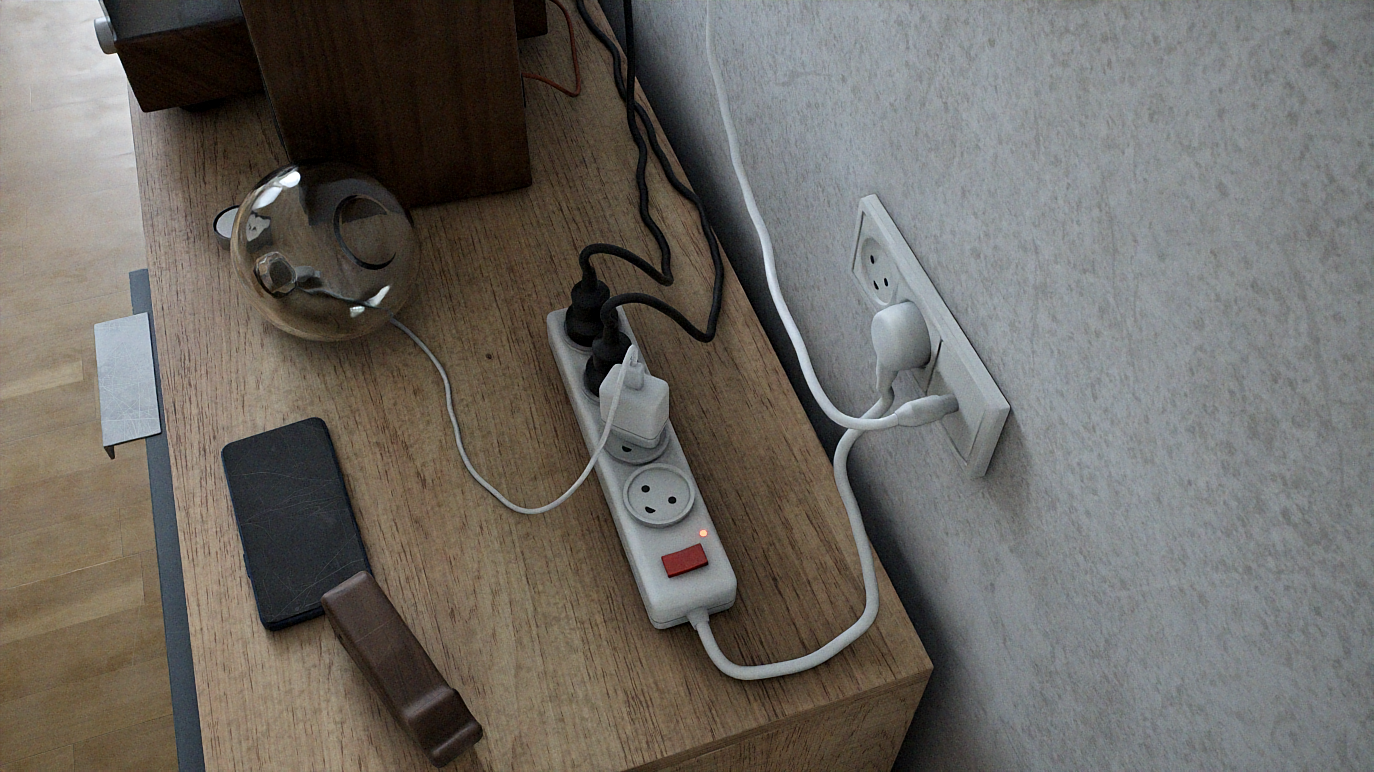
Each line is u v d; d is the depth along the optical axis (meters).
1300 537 0.434
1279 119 0.393
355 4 0.832
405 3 0.842
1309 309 0.402
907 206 0.675
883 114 0.674
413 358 0.898
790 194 0.851
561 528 0.813
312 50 0.851
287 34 0.836
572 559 0.799
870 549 0.766
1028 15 0.515
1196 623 0.510
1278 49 0.386
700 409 0.875
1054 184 0.528
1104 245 0.504
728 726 0.732
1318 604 0.434
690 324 0.835
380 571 0.791
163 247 0.961
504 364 0.897
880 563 0.802
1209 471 0.475
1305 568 0.436
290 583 0.774
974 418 0.639
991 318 0.614
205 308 0.924
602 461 0.803
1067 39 0.492
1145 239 0.477
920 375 0.691
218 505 0.819
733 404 0.878
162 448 0.871
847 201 0.755
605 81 1.096
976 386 0.626
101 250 1.611
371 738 0.723
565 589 0.785
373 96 0.894
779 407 0.878
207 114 1.058
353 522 0.803
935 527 0.753
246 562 0.785
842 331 0.821
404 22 0.853
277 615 0.760
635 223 0.988
